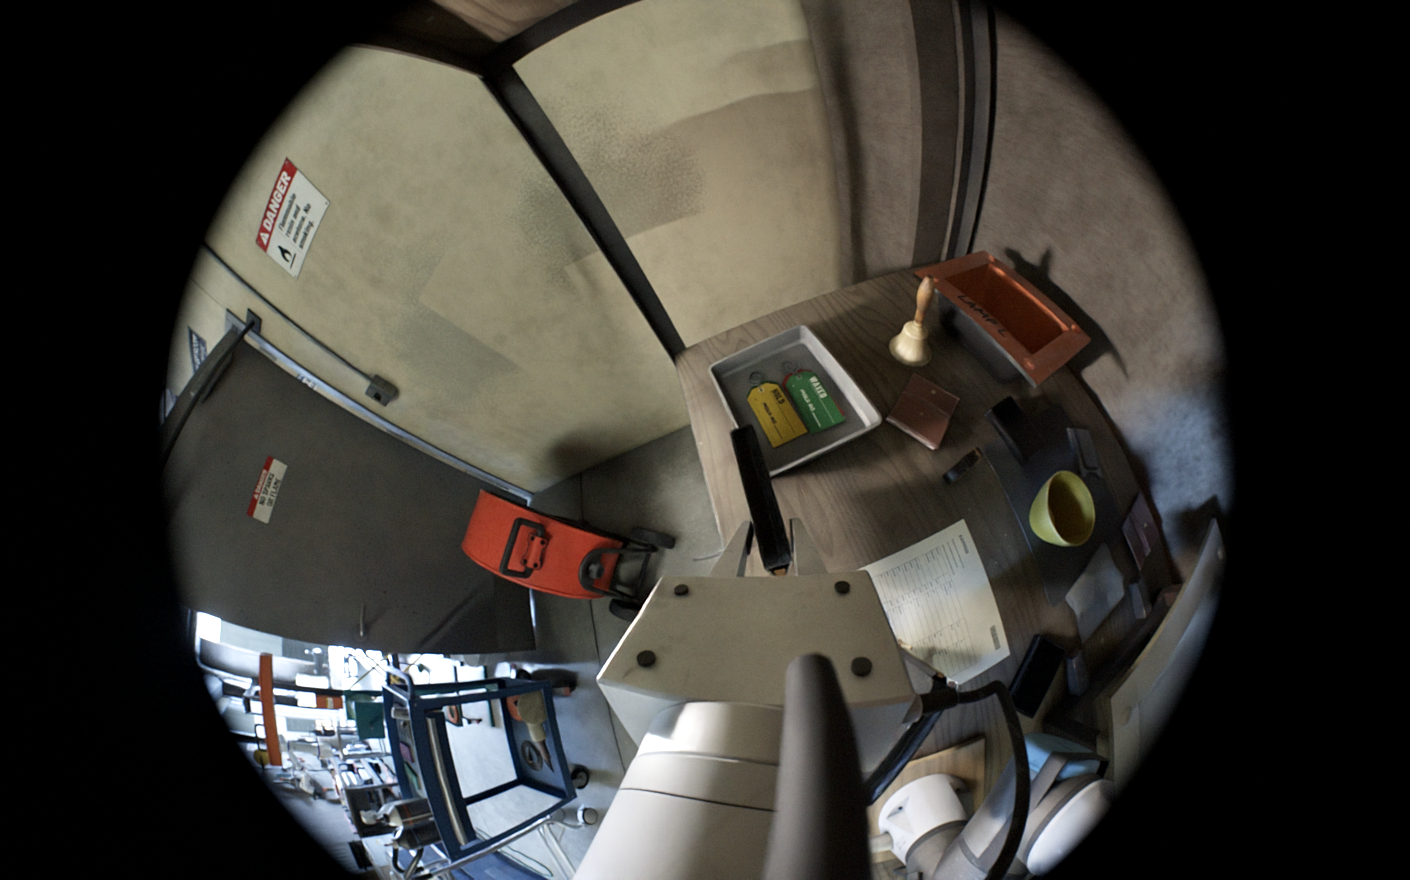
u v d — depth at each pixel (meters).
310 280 0.308
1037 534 0.224
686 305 0.961
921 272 0.356
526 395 1.116
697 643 0.082
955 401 0.350
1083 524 0.168
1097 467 0.193
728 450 0.473
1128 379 0.143
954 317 0.354
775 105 0.408
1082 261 0.156
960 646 0.233
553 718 0.958
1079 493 0.181
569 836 0.713
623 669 0.073
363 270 0.420
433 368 0.832
